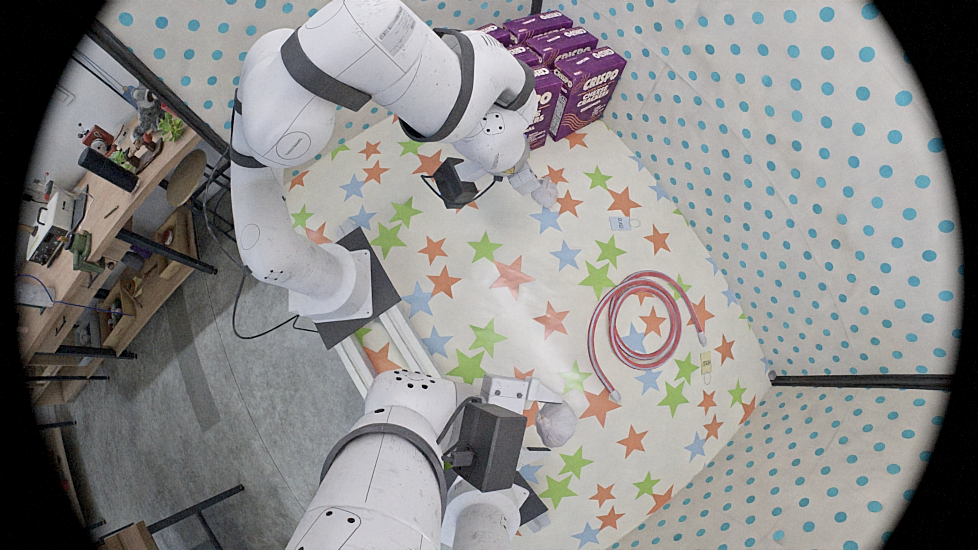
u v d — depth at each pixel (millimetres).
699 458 540
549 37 520
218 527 1086
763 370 581
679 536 396
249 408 1292
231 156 283
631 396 576
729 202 509
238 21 271
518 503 484
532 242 643
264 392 1316
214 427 1249
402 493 139
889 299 228
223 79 338
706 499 437
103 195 644
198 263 1279
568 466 546
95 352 946
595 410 571
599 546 499
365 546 92
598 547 498
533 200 664
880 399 244
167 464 1151
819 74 203
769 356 571
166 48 217
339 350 552
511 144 366
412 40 174
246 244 295
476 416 240
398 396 275
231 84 358
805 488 265
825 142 250
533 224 652
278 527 1137
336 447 167
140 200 656
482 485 211
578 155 692
